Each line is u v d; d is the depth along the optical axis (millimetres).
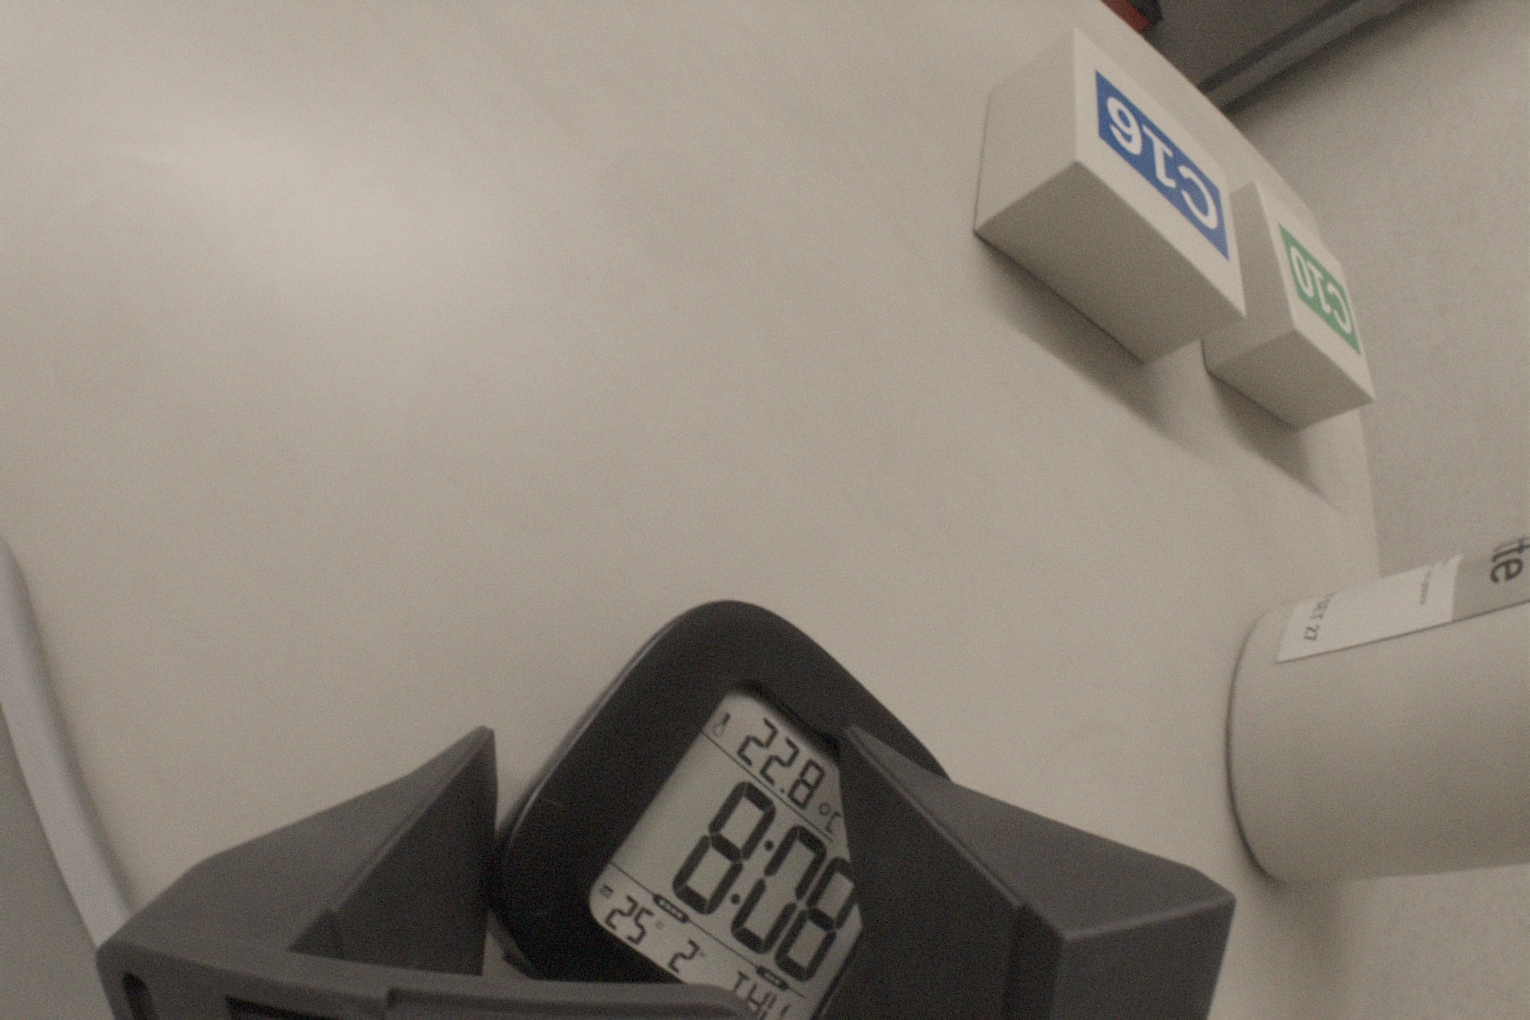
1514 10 614
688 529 175
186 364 127
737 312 196
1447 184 706
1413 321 728
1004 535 223
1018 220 242
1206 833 242
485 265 165
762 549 183
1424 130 742
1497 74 644
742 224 204
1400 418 721
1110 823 218
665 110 201
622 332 179
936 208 246
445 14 174
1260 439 325
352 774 127
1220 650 268
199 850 108
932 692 197
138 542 116
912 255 234
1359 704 216
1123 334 274
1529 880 446
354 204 152
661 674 131
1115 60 361
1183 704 249
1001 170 251
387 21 165
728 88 215
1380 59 812
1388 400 739
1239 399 323
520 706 147
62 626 104
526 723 147
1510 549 197
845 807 138
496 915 113
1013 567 222
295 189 146
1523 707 165
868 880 122
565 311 173
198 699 116
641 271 185
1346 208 838
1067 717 219
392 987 55
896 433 212
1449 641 195
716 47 217
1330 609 251
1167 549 264
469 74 174
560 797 115
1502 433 606
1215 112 422
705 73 212
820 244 216
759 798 136
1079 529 241
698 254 195
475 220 166
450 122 168
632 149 193
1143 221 228
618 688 126
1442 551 640
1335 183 859
